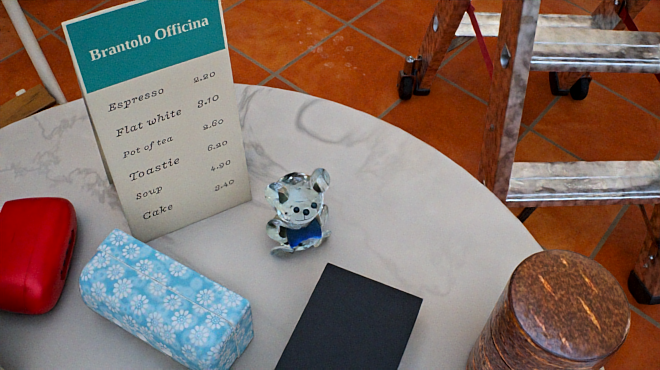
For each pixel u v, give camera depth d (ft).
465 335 1.595
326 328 1.477
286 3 6.370
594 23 4.865
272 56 5.854
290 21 6.190
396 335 1.475
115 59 1.364
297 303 1.628
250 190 1.795
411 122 5.416
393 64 5.867
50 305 1.528
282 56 5.860
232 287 1.646
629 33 3.507
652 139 5.462
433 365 1.542
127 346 1.530
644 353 4.195
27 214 1.597
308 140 1.973
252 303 1.621
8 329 1.535
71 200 1.789
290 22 6.180
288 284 1.660
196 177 1.671
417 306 1.524
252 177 1.872
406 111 5.494
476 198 1.866
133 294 1.416
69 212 1.641
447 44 4.780
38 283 1.492
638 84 5.908
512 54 3.276
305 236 1.632
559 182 3.832
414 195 1.861
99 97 1.397
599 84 5.874
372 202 1.838
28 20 6.058
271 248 1.726
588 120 5.558
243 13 6.238
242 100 2.067
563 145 5.352
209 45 1.462
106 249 1.480
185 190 1.678
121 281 1.432
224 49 1.488
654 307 4.421
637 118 5.616
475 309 1.641
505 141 3.502
